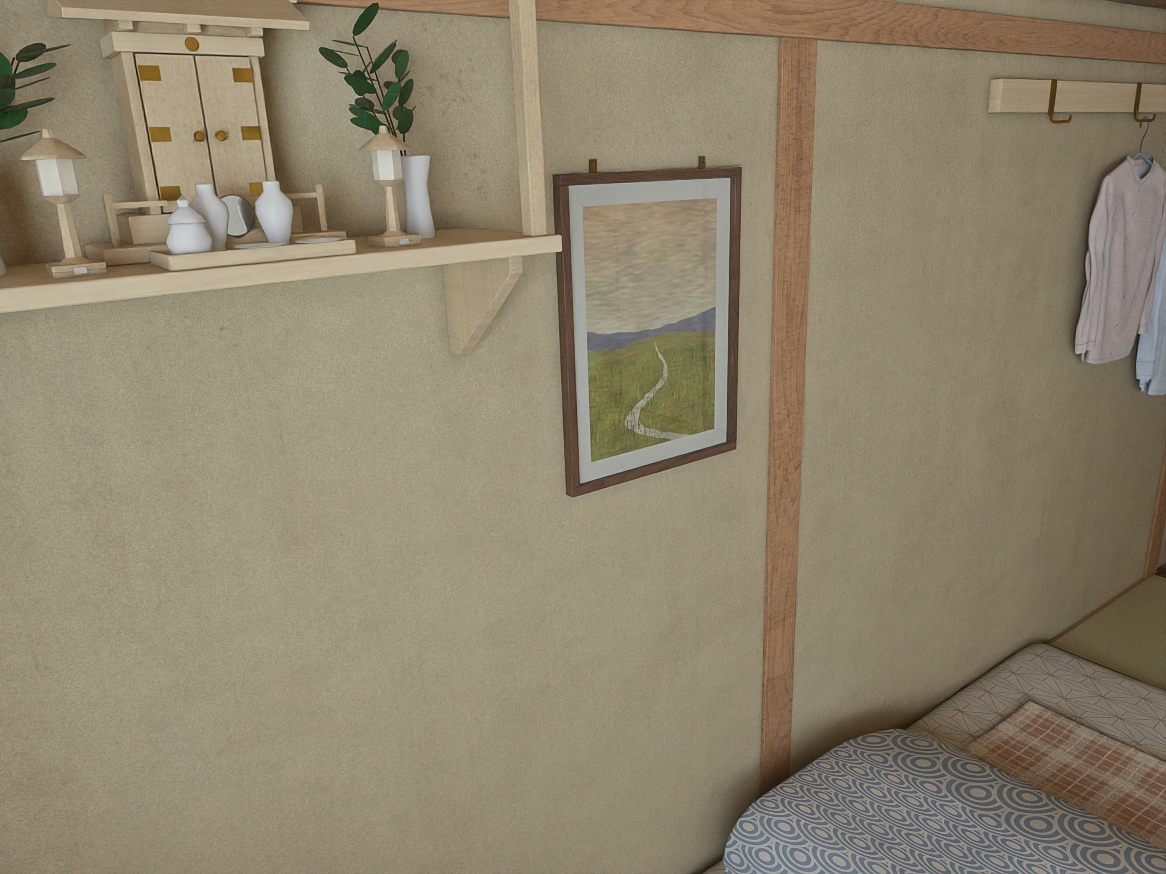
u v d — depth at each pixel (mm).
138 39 971
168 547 1203
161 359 1144
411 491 1410
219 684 1290
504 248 1104
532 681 1657
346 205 1244
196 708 1277
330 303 1262
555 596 1644
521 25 1059
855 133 1859
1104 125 2485
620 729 1834
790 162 1744
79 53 1019
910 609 2438
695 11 1514
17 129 1000
